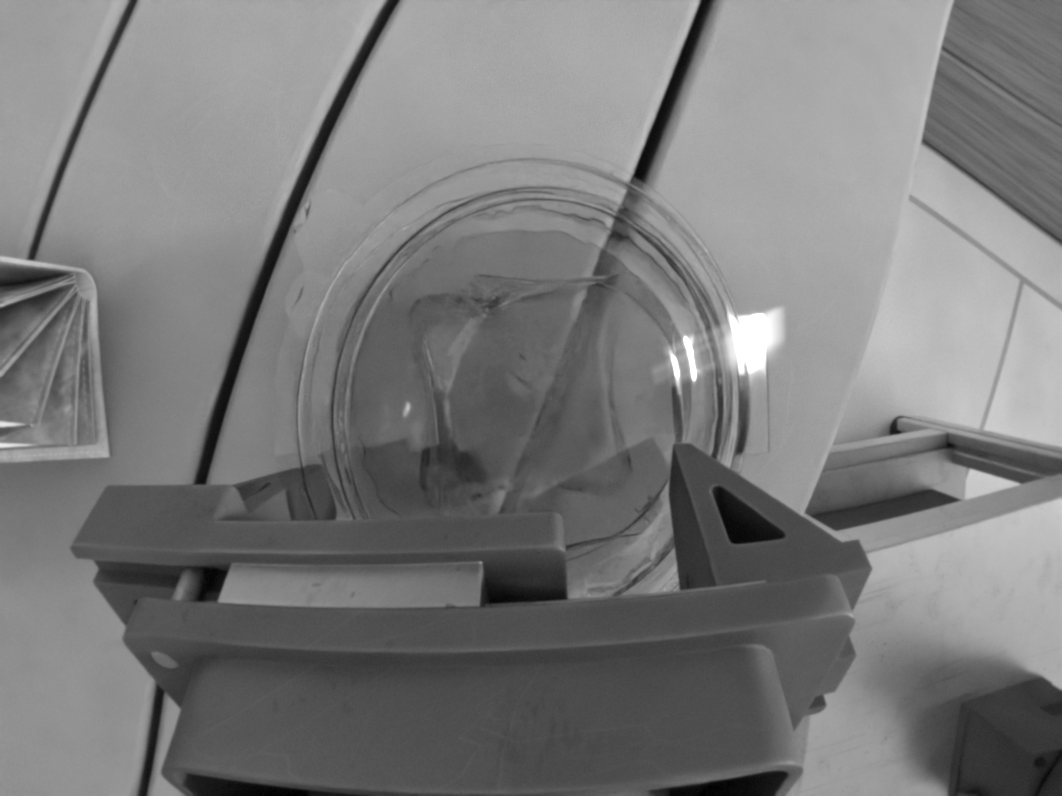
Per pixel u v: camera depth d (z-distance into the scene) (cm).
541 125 21.0
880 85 21.6
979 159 73.6
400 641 7.7
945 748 39.9
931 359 81.0
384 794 6.3
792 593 7.8
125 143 19.8
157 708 22.8
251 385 21.1
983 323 81.3
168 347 20.7
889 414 81.2
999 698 38.8
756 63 21.2
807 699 8.8
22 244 19.9
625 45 20.9
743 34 21.1
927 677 38.9
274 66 20.0
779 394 22.4
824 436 22.7
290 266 20.8
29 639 21.2
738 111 21.3
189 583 9.0
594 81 20.9
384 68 20.4
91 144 19.7
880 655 38.3
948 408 81.9
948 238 79.6
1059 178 67.0
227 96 20.0
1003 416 83.0
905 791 40.0
